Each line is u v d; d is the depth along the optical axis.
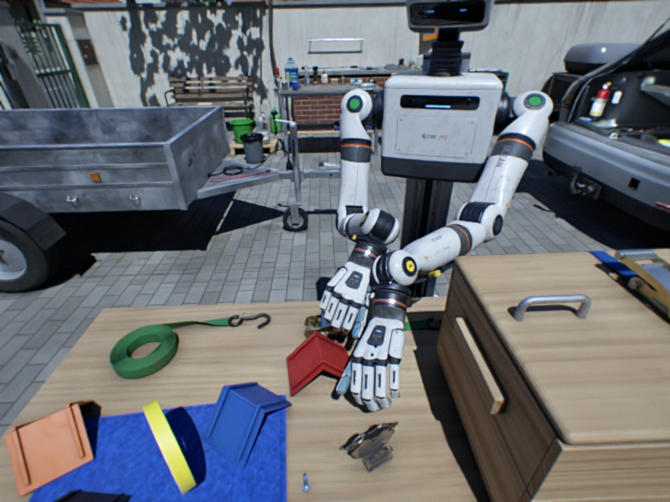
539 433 0.349
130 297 2.055
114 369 0.673
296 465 0.526
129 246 2.560
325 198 3.250
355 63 5.477
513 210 2.961
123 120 2.836
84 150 1.852
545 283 0.495
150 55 5.330
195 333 0.764
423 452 0.539
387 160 0.995
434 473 0.513
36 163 1.880
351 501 0.485
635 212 2.252
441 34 0.867
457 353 0.565
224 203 3.192
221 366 0.686
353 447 0.491
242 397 0.548
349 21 5.184
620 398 0.340
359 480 0.507
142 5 4.979
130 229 2.788
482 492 0.492
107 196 1.991
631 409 0.330
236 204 3.168
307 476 0.513
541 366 0.373
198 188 2.258
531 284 0.493
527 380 0.367
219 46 5.297
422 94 0.877
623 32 5.386
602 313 0.441
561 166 2.899
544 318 0.435
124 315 0.818
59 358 1.673
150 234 2.711
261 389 0.617
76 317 1.916
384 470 0.518
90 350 0.728
